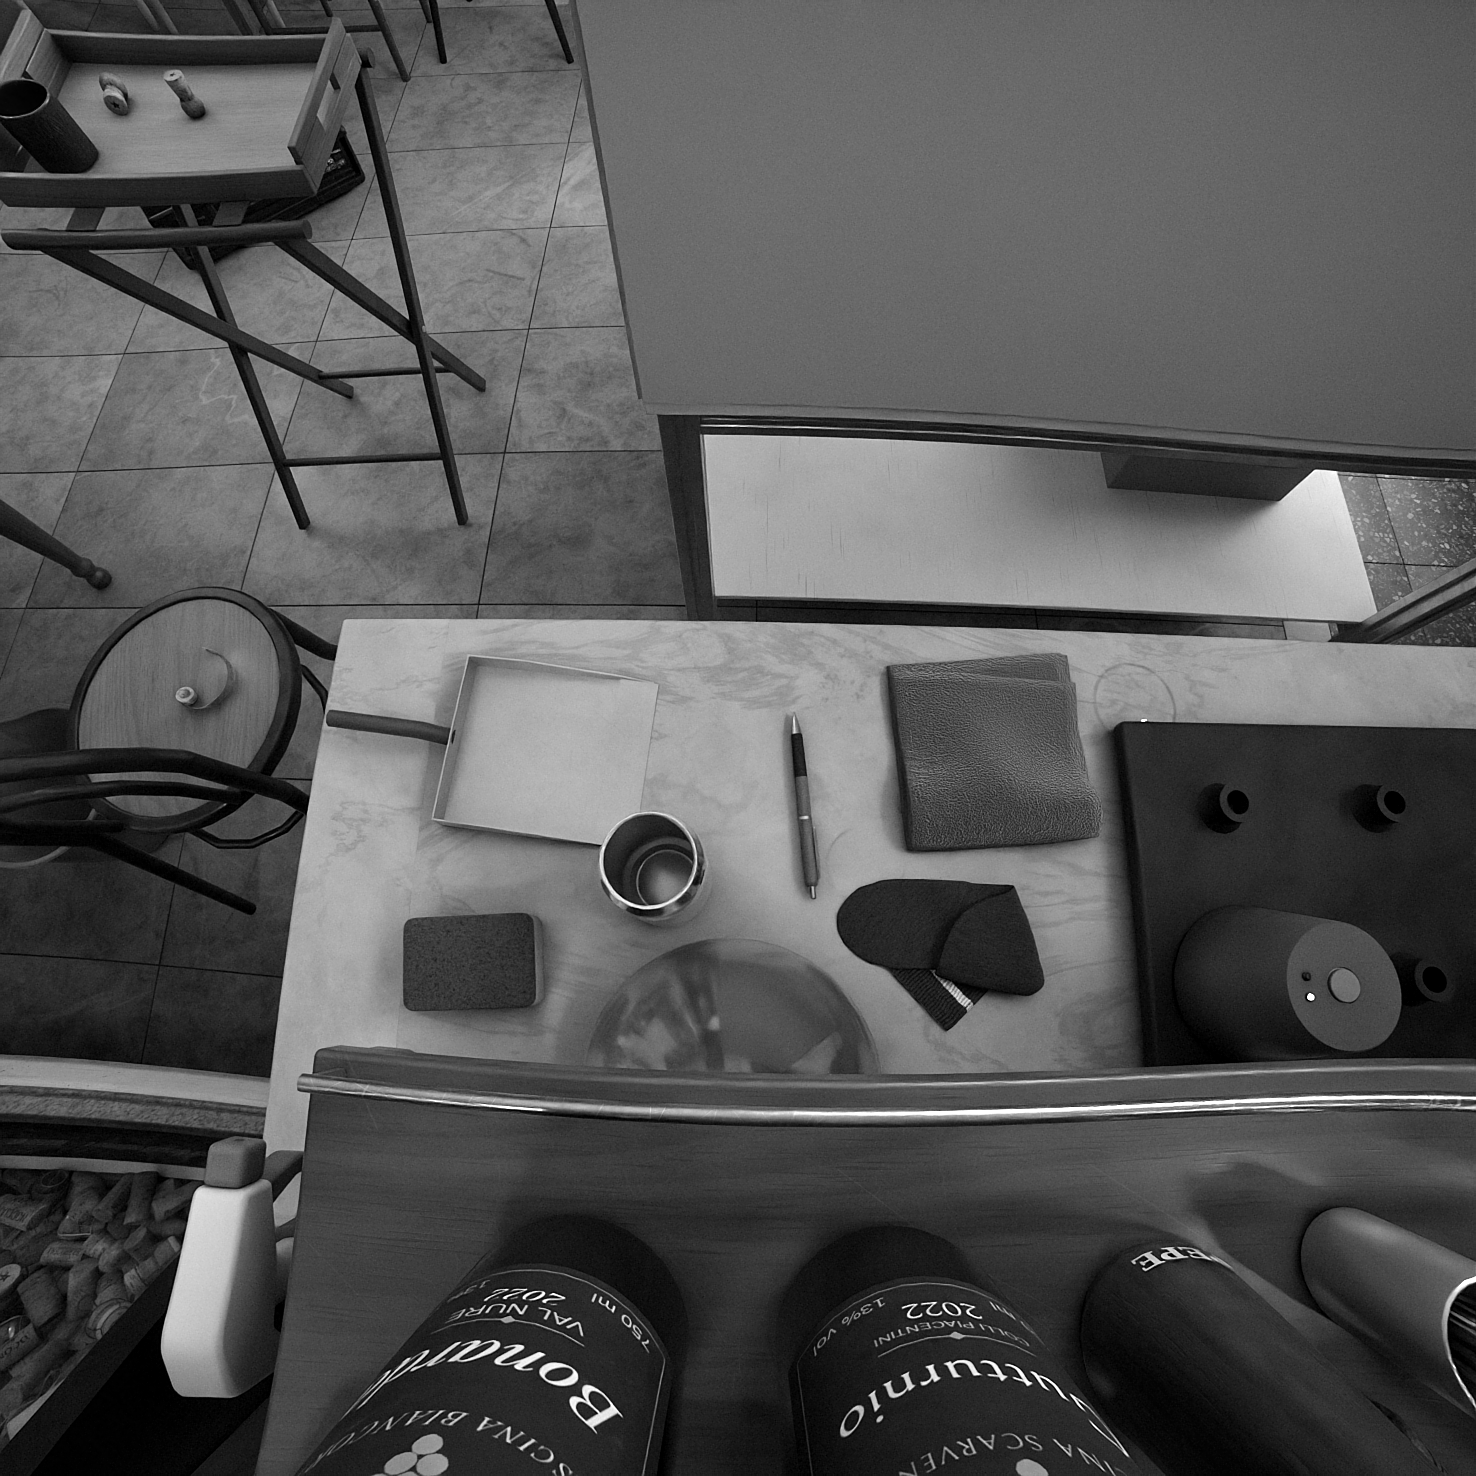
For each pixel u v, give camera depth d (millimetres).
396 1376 135
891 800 578
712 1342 219
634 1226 231
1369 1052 492
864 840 569
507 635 624
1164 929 523
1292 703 599
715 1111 220
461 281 1943
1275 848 539
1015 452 1463
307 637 1247
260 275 1979
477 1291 170
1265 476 1357
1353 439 778
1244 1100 218
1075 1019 526
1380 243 556
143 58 1030
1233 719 595
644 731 595
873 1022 528
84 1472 507
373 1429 117
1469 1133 234
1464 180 510
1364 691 601
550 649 619
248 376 1426
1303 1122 236
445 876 563
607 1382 144
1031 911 551
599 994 536
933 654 615
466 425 1785
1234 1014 455
